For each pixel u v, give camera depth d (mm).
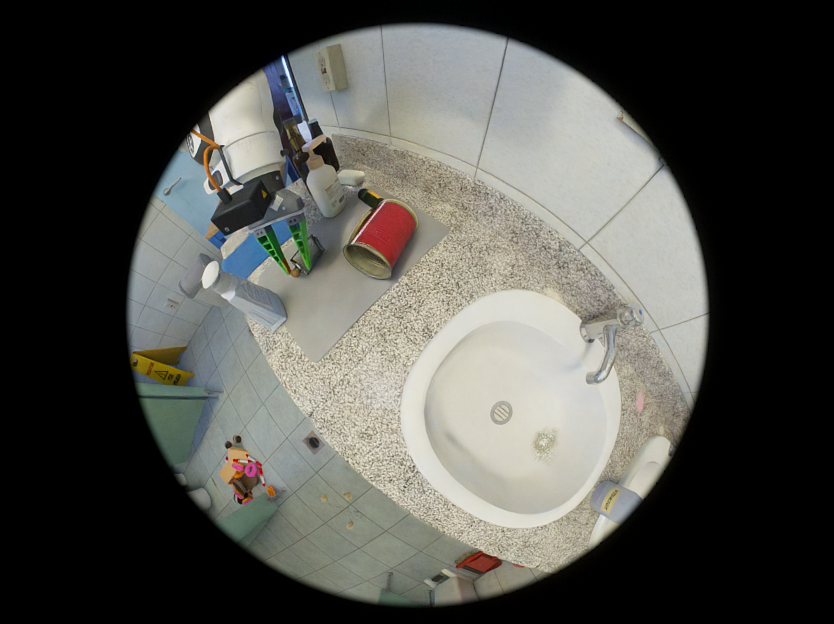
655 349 193
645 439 202
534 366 378
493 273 333
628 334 241
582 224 219
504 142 209
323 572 506
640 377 252
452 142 268
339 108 316
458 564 567
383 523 734
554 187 212
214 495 614
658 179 78
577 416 301
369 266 326
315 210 394
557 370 329
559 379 337
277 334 293
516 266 340
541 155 187
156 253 510
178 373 818
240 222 142
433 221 370
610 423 219
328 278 326
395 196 402
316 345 286
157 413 381
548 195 231
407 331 298
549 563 128
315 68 201
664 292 148
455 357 388
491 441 350
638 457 182
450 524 192
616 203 150
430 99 207
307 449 884
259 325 298
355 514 749
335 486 813
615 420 219
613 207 158
